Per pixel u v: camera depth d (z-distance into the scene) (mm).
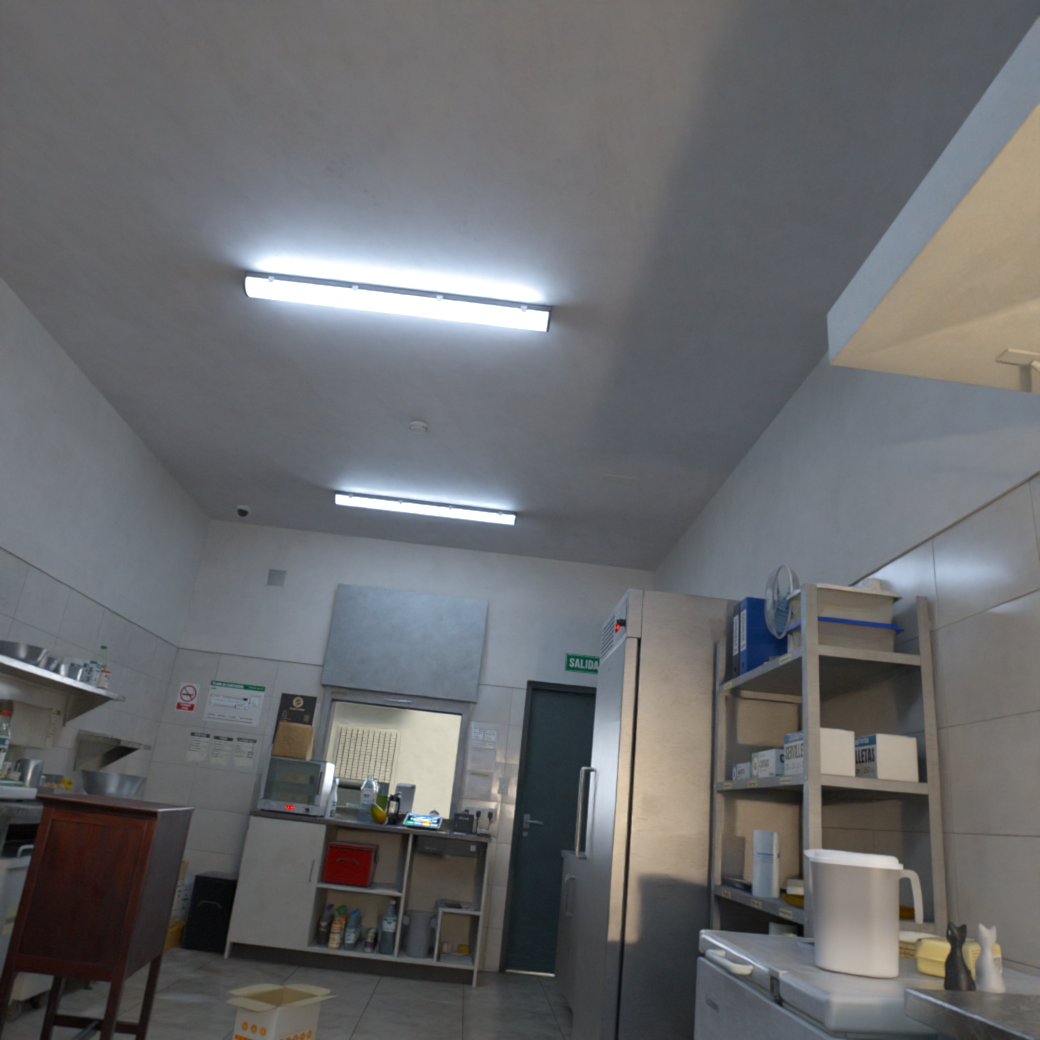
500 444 4504
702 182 2519
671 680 3130
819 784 2112
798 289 2964
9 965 2366
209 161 2640
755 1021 1487
